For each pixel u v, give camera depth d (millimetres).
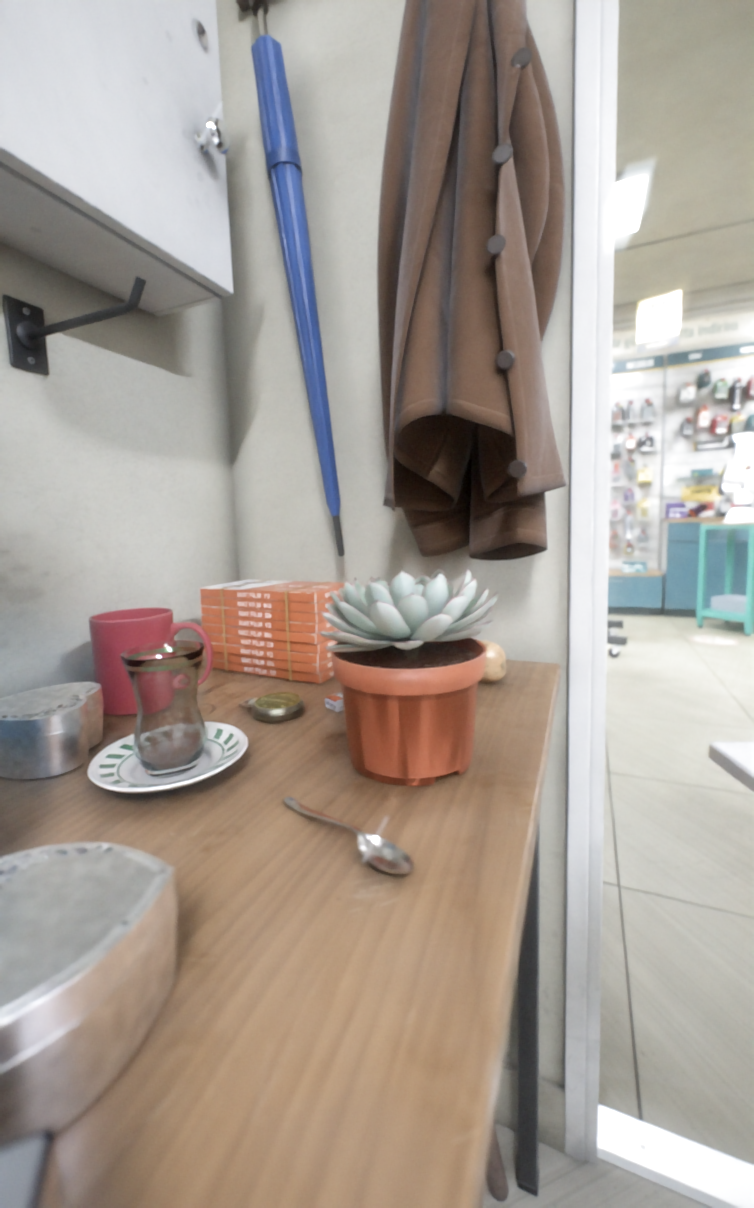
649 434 4607
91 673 596
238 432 816
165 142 523
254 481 815
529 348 486
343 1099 160
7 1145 103
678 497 4571
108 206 462
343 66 681
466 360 487
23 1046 142
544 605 654
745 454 3735
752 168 2778
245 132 751
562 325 609
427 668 327
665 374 4511
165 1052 176
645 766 1817
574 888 669
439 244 509
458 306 493
